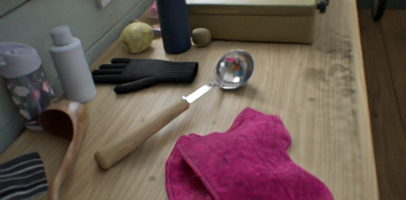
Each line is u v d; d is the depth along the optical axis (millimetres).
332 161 581
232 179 517
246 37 927
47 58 800
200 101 747
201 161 549
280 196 512
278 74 803
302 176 523
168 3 842
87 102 783
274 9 864
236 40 954
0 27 673
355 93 721
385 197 1588
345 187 537
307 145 616
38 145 681
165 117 660
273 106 711
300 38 888
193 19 939
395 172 1694
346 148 601
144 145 654
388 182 1651
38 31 767
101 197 565
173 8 850
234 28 921
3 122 700
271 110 702
